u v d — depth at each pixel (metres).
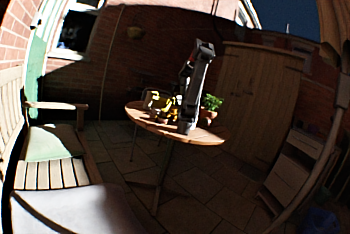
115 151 1.445
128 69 2.186
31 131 0.461
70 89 1.609
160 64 2.602
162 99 1.017
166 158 0.952
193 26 2.796
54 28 1.092
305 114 1.721
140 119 0.631
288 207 0.280
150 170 1.318
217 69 3.144
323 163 0.217
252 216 0.859
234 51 2.182
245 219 0.829
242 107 2.102
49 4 0.571
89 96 1.867
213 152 2.133
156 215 0.794
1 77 0.194
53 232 0.167
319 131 1.455
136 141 1.837
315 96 1.556
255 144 1.907
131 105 0.834
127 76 2.221
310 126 1.479
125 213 0.388
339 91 0.183
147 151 1.670
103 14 1.507
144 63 2.355
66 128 0.646
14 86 0.346
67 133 0.608
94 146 1.381
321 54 0.254
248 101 2.028
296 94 1.448
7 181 0.203
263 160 1.777
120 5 1.607
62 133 0.578
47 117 1.435
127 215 0.385
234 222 0.801
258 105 1.904
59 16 1.060
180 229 0.707
